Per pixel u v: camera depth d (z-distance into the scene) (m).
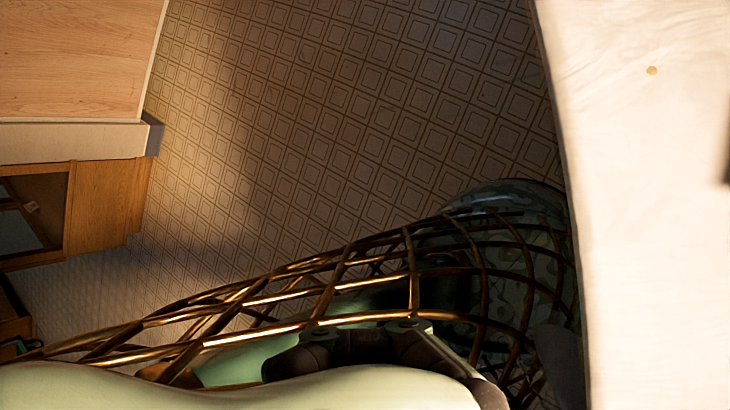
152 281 1.805
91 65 1.278
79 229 1.518
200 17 1.450
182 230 1.640
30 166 1.248
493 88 0.991
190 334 0.477
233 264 1.513
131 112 1.494
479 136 1.026
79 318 2.304
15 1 0.979
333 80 1.206
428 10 1.039
